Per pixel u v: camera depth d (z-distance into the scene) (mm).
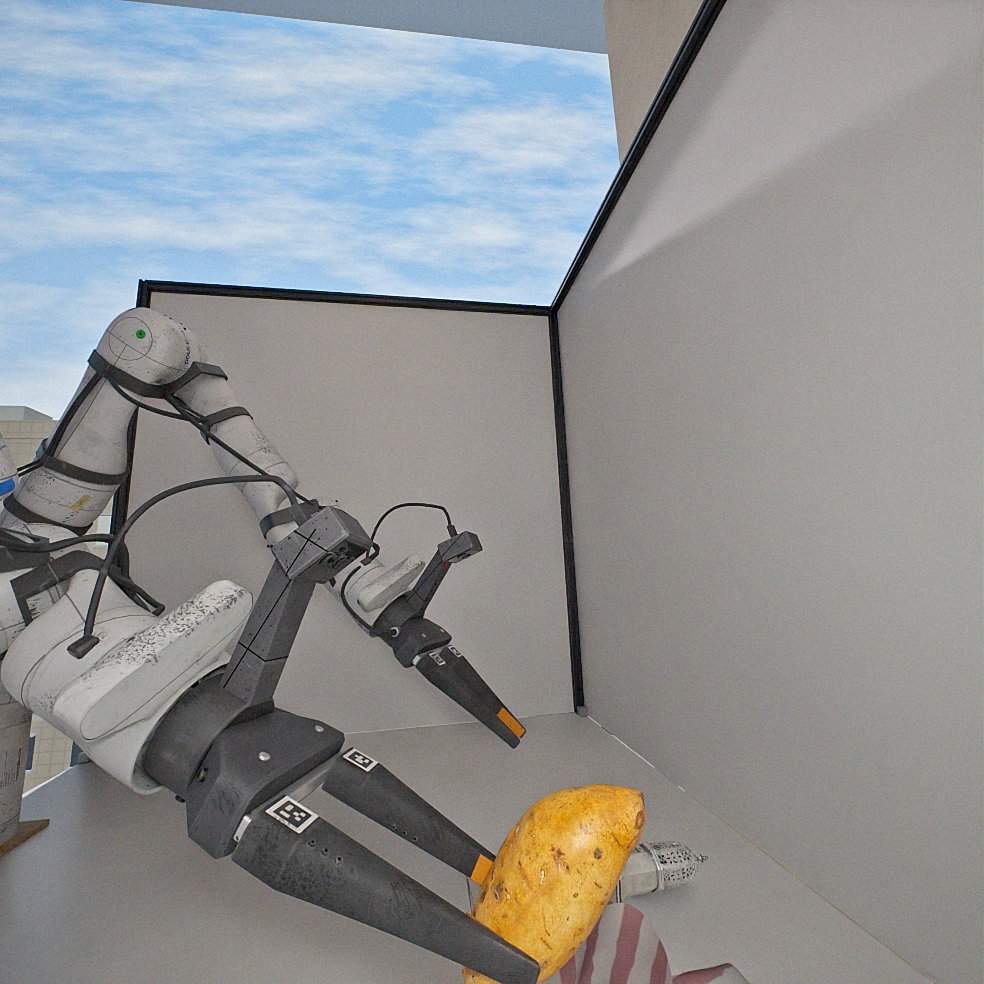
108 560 268
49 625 250
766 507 508
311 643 996
